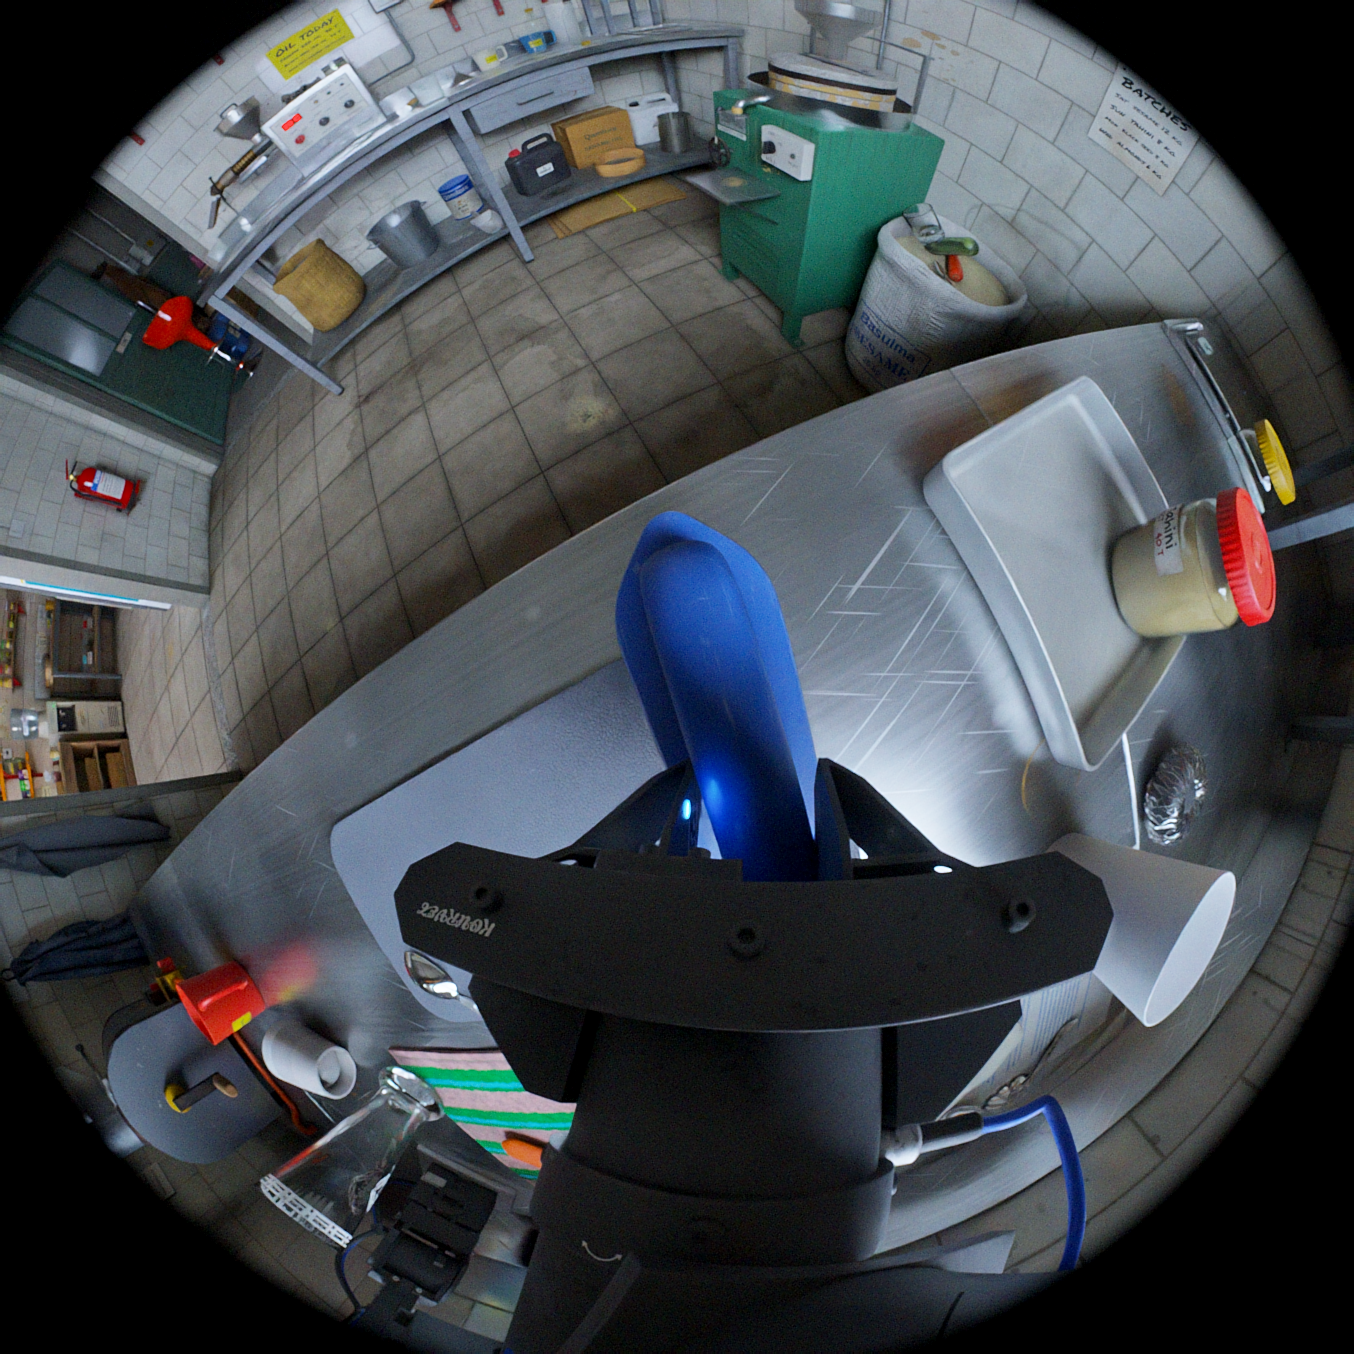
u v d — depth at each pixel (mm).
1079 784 162
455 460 1203
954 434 183
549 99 531
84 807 405
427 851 202
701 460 1101
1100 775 159
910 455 186
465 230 1088
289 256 814
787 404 1081
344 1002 213
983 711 175
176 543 1194
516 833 196
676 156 997
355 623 1220
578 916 50
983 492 177
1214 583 86
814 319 1085
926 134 331
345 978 213
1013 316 539
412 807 204
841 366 1067
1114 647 160
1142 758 153
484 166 718
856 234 674
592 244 1215
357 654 1211
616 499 1124
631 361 1148
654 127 931
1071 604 166
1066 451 169
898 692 182
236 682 1322
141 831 612
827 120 354
